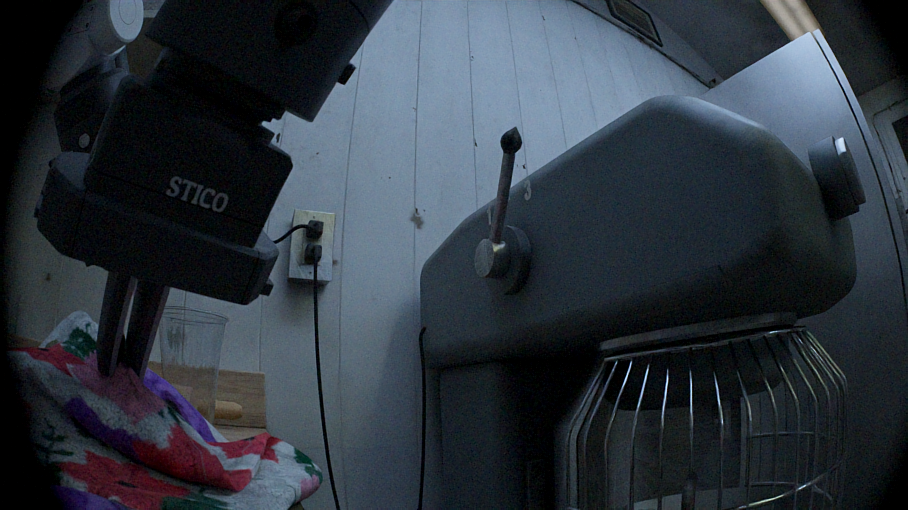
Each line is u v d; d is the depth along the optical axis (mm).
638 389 400
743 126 270
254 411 601
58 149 494
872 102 1543
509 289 498
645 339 387
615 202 383
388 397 744
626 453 595
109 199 105
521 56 1144
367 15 136
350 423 698
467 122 982
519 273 487
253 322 660
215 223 144
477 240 603
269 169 152
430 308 721
